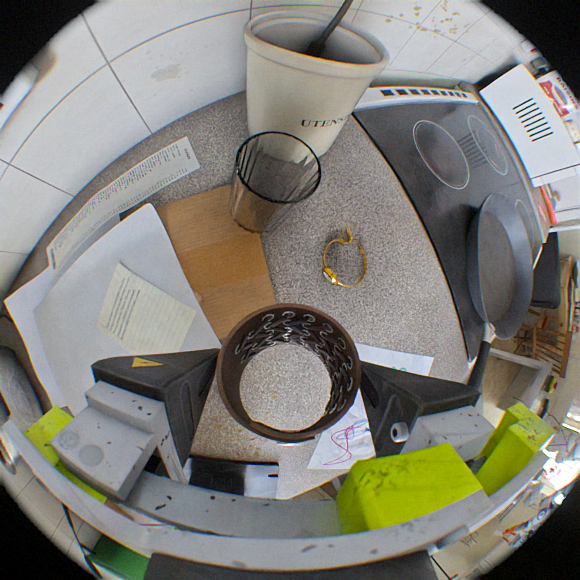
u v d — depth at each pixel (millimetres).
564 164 164
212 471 240
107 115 138
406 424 51
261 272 248
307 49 137
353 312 268
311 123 174
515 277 331
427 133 294
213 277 241
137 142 218
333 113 161
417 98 281
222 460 247
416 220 279
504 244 323
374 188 269
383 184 270
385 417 65
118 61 79
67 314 208
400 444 50
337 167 261
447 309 291
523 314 293
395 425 52
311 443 268
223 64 168
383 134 280
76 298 210
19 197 106
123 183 223
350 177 264
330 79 113
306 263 259
